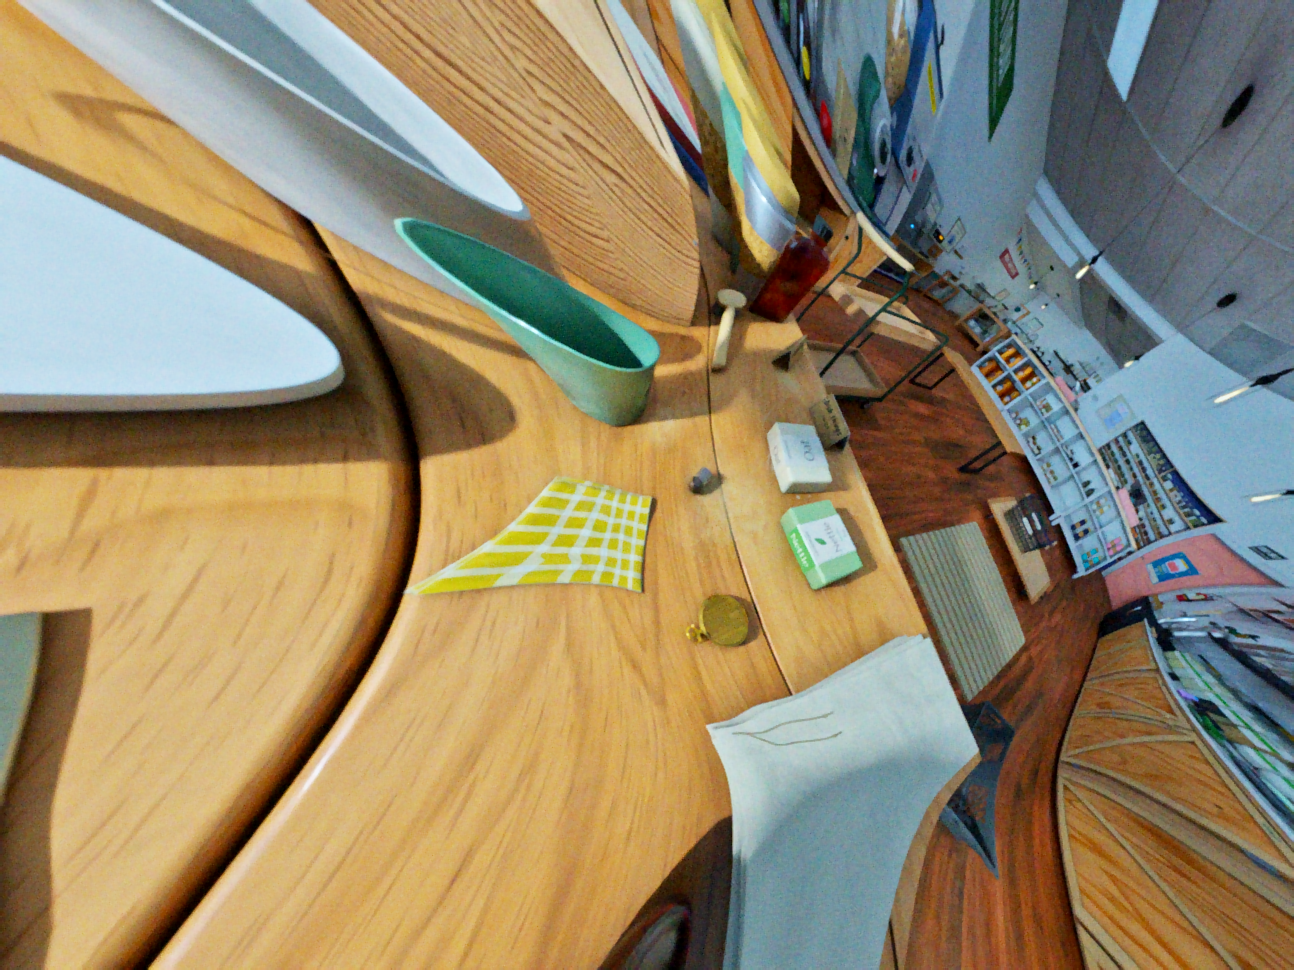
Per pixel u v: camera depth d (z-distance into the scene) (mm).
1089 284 4635
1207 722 1728
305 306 192
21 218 168
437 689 146
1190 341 3634
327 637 145
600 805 152
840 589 360
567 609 168
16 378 149
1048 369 7293
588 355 226
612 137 245
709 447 324
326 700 141
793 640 297
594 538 192
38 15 189
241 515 153
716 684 224
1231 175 2778
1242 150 2716
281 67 213
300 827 134
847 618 349
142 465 154
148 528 148
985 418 3580
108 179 193
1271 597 3213
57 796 130
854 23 1786
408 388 188
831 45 1782
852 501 433
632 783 158
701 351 362
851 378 1809
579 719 155
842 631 337
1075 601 3189
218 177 208
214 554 148
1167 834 1326
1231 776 1462
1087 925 1193
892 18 1639
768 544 327
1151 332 3876
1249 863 1286
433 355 201
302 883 132
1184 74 2925
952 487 2279
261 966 130
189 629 141
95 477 151
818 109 1821
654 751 165
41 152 190
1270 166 2634
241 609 144
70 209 174
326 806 135
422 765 141
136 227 177
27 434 153
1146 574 4322
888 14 1647
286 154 192
